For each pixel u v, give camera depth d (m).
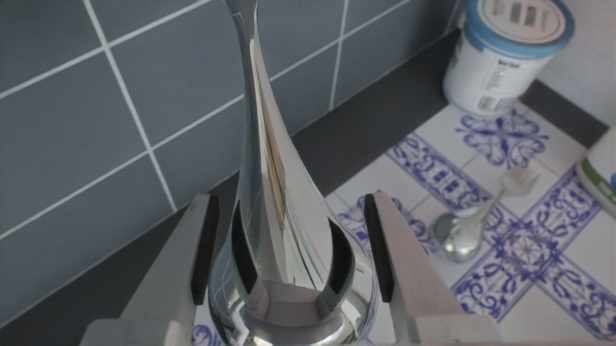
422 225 0.440
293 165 0.115
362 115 0.515
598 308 0.401
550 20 0.439
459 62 0.483
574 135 0.510
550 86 0.549
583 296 0.407
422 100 0.531
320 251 0.109
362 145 0.492
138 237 0.424
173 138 0.360
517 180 0.473
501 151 0.493
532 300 0.403
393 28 0.485
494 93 0.476
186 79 0.325
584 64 0.502
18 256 0.332
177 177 0.401
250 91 0.121
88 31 0.248
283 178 0.112
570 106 0.533
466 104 0.505
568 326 0.392
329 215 0.117
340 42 0.432
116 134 0.315
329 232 0.113
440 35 0.584
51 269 0.369
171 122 0.346
